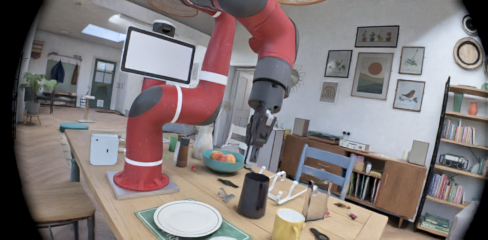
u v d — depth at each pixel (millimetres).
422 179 2172
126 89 7857
